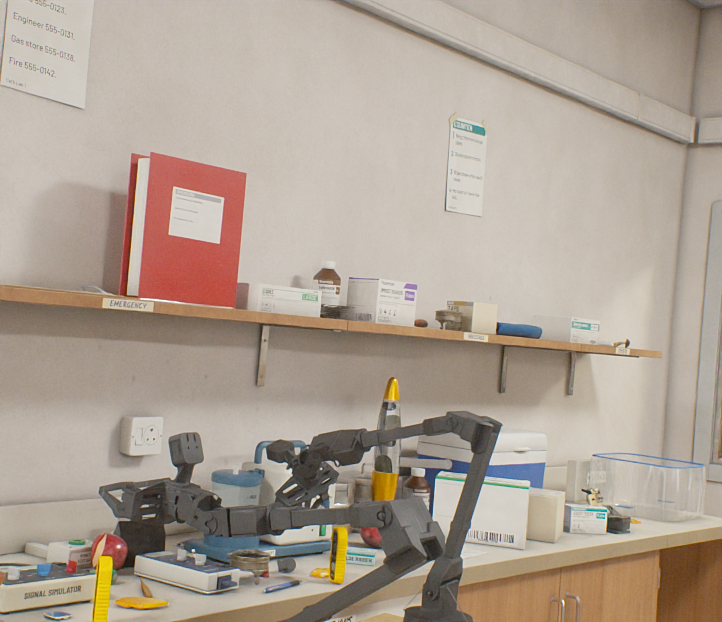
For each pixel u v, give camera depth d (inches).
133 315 106.20
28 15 96.36
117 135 103.87
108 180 103.32
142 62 105.69
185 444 67.54
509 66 149.76
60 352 100.27
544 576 119.21
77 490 102.44
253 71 116.59
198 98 111.08
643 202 184.45
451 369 146.15
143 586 87.01
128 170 104.98
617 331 180.03
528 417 161.03
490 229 151.45
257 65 116.99
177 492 67.65
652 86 184.43
